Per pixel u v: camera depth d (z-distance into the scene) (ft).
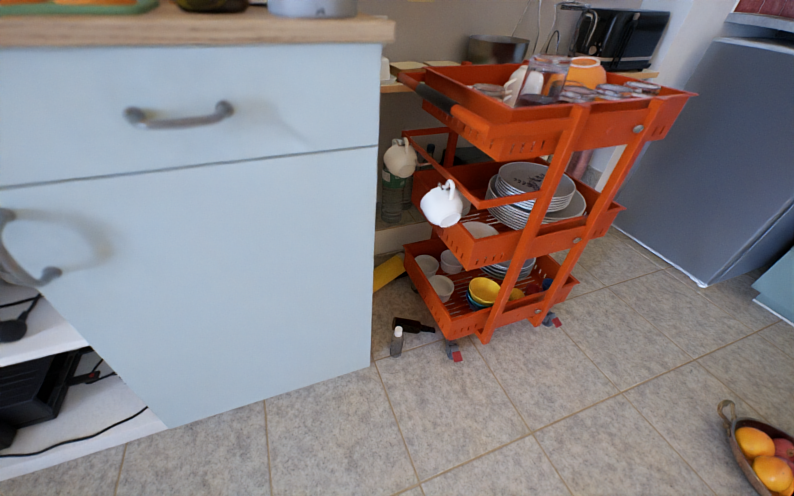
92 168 1.239
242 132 1.349
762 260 4.345
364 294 2.273
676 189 4.320
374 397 3.000
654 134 2.300
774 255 4.403
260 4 1.801
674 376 3.272
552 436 2.789
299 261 1.885
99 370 2.742
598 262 4.611
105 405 2.524
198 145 1.320
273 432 2.734
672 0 3.685
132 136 1.221
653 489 2.519
